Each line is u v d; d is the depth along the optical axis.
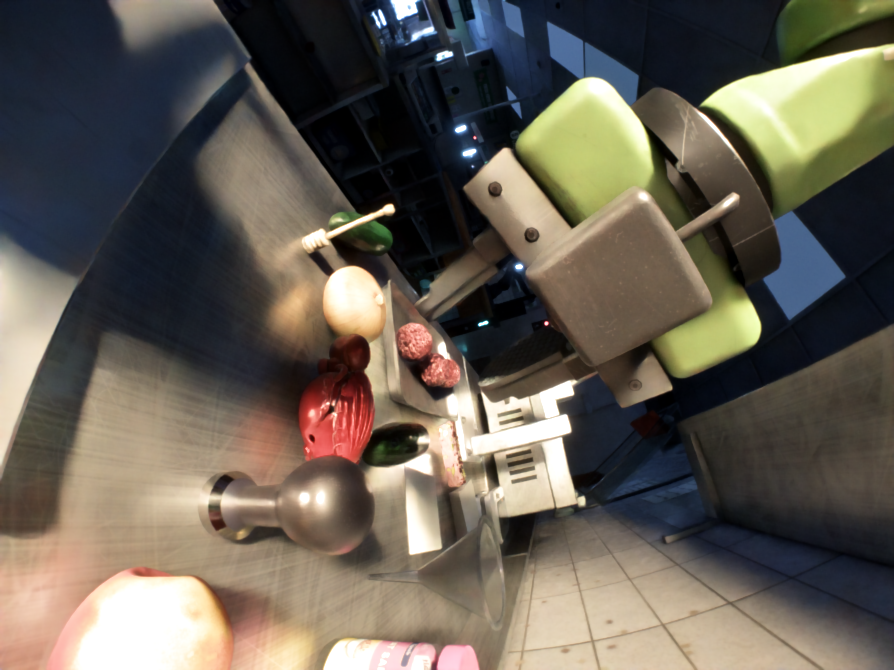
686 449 0.700
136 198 0.138
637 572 0.460
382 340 0.467
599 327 0.071
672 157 0.064
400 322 0.557
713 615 0.249
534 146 0.079
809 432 0.291
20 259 0.069
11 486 0.058
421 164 2.406
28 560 0.054
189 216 0.179
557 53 3.678
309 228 0.343
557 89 4.303
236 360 0.196
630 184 0.071
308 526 0.109
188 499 0.127
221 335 0.188
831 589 0.185
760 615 0.209
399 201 2.754
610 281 0.065
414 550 0.343
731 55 1.276
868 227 0.867
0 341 0.060
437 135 2.749
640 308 0.064
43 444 0.073
